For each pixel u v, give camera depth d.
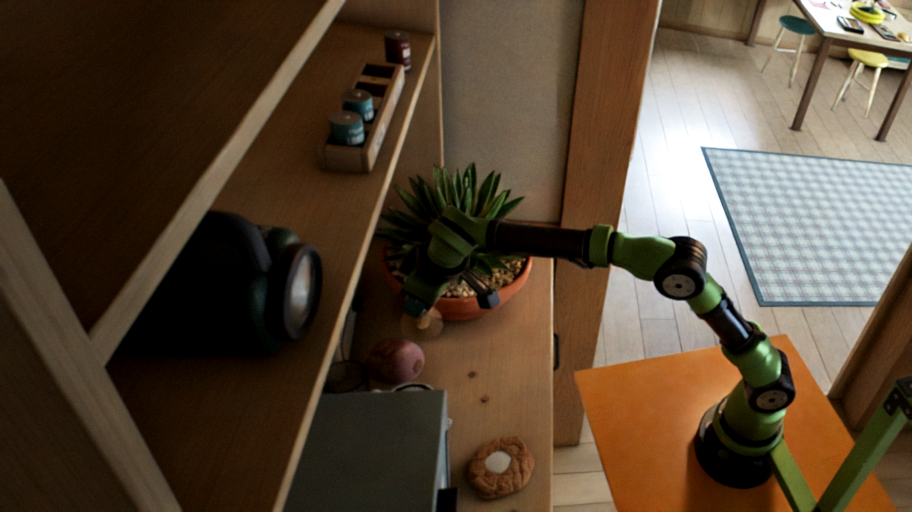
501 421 1.120
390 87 0.903
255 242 0.520
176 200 0.325
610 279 2.783
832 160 4.182
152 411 0.510
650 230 3.121
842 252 3.395
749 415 1.101
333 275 0.660
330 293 0.642
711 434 1.192
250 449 0.507
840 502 0.981
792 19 4.812
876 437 0.883
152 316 0.516
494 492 1.012
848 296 3.117
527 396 1.173
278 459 0.506
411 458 0.812
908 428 2.561
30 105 0.350
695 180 3.575
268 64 0.439
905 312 2.183
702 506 1.125
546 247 0.863
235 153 0.377
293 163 0.775
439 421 0.861
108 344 0.269
